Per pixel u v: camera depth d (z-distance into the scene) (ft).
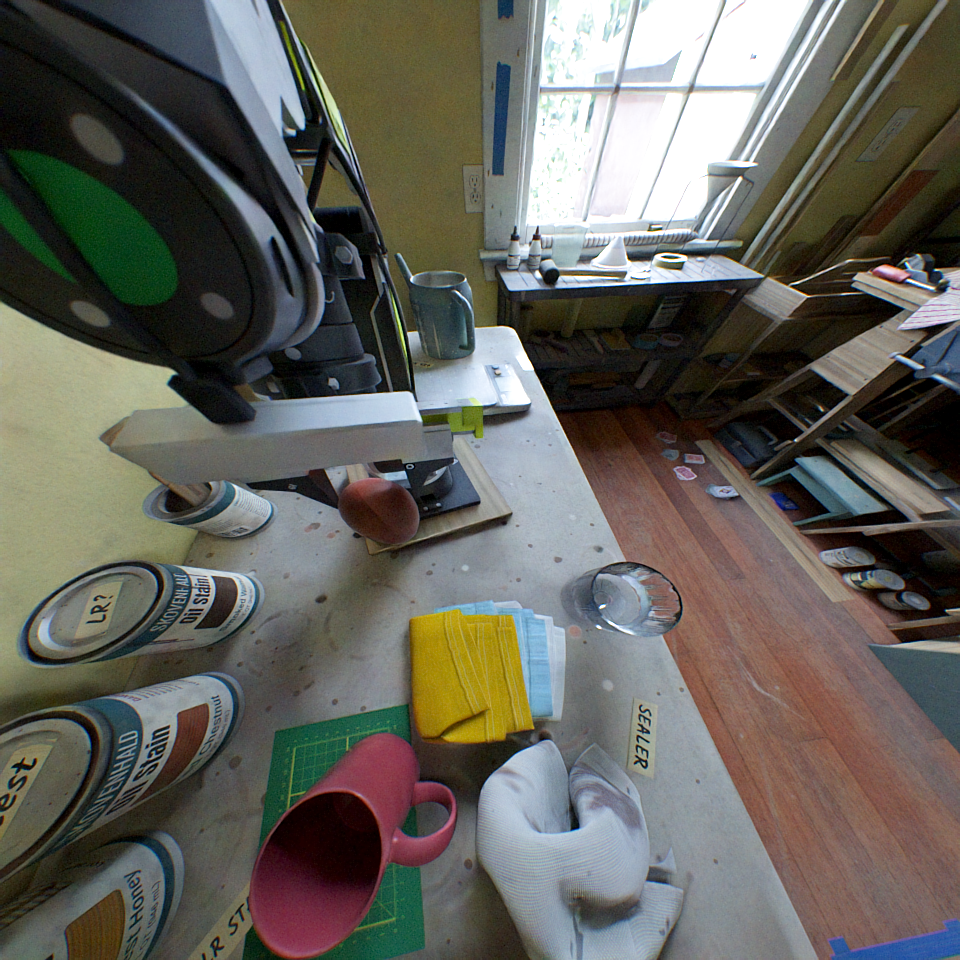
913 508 2.979
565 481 1.497
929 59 2.482
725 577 3.461
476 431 0.663
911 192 3.172
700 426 5.051
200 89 0.209
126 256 0.193
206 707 0.843
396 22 2.051
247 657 1.032
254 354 0.253
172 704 0.781
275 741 0.889
